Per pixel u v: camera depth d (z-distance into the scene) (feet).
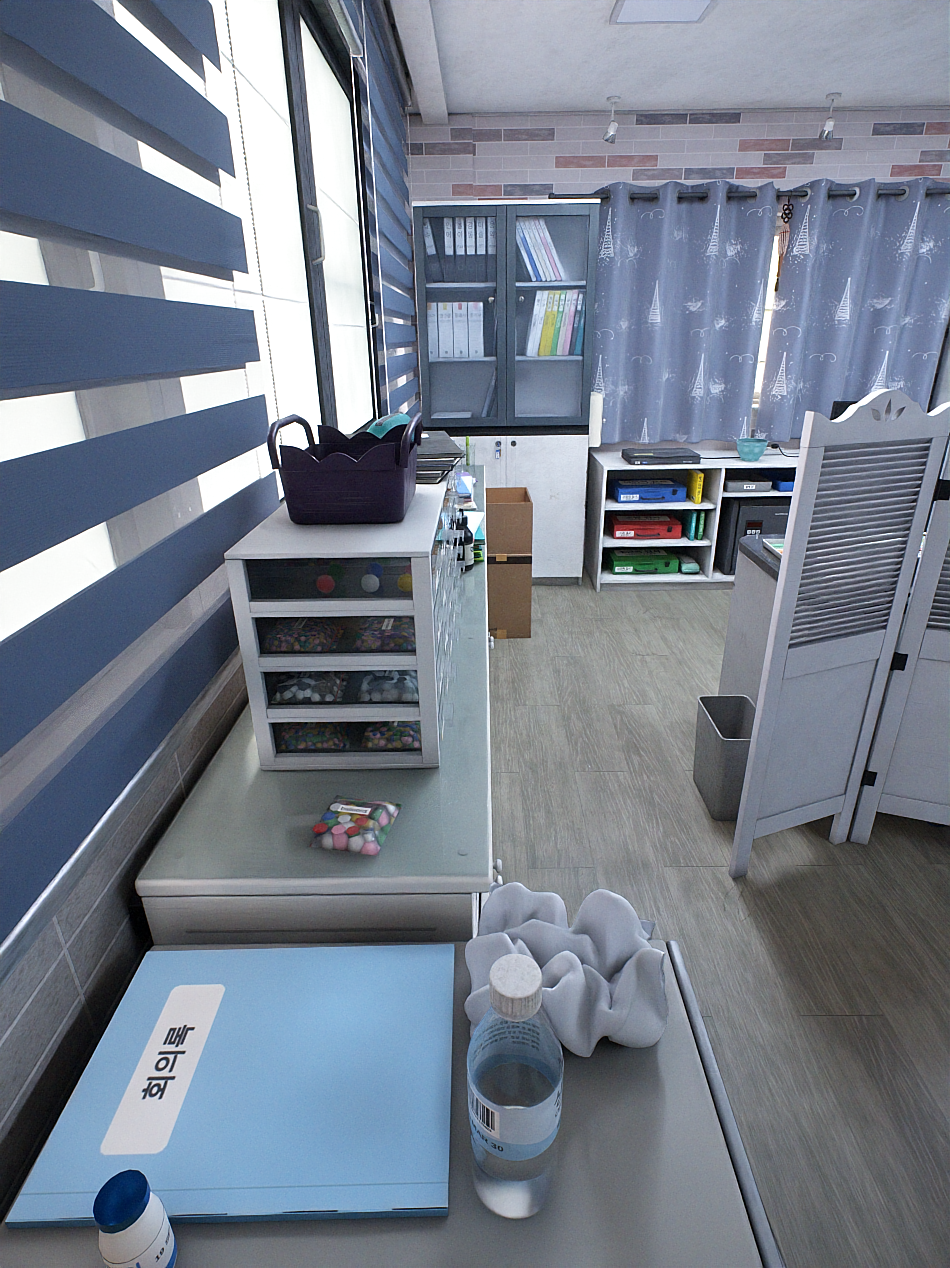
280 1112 1.785
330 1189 1.622
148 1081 1.865
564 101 10.845
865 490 4.969
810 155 11.631
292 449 2.731
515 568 10.570
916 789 6.145
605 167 11.698
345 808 2.534
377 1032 1.988
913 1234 3.691
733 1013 4.906
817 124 11.457
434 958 2.222
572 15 7.941
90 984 2.239
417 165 11.603
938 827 6.715
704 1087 1.858
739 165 11.688
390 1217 1.591
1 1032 1.829
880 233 11.975
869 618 6.026
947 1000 4.979
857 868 6.216
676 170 11.716
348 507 2.844
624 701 9.108
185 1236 1.563
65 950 2.109
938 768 6.005
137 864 2.547
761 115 11.407
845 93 10.663
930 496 5.200
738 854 6.006
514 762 7.836
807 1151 4.072
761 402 13.086
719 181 11.333
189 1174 1.655
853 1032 4.761
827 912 5.749
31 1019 1.949
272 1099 1.816
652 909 5.804
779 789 5.909
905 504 5.148
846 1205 3.818
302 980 2.153
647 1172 1.670
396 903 2.381
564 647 10.714
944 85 10.377
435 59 8.743
